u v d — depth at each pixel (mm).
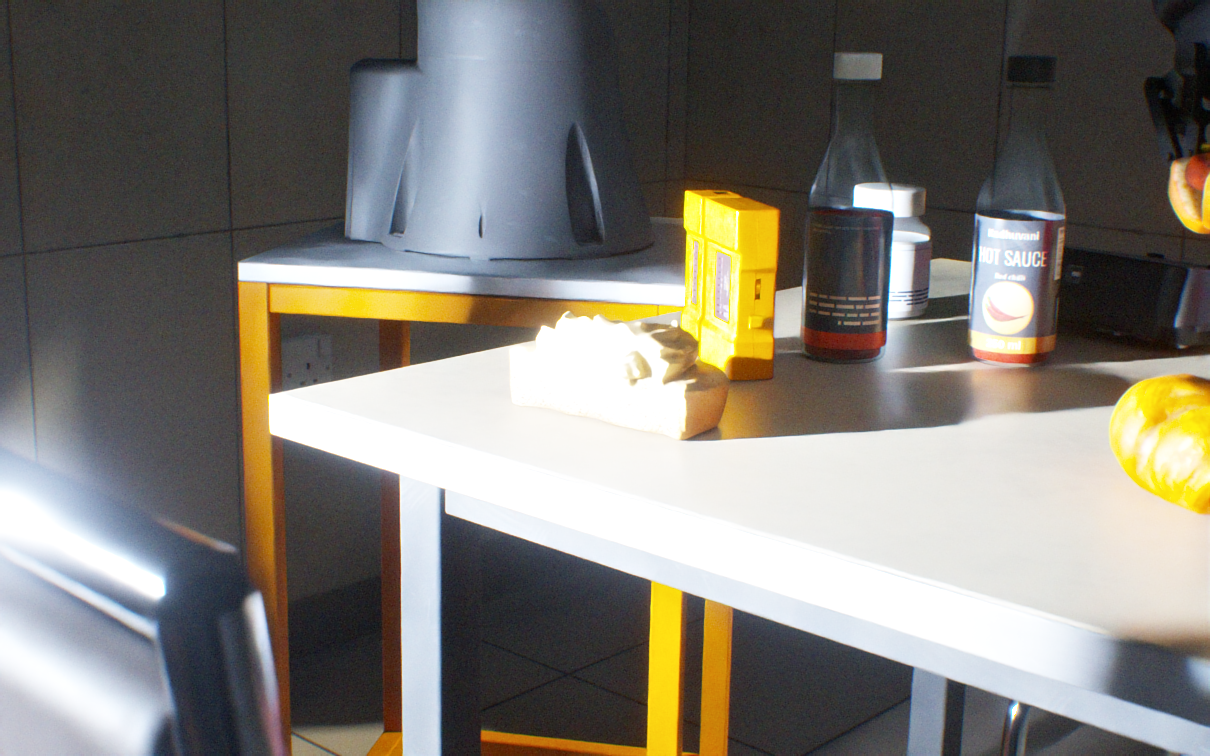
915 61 2552
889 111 2597
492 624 2602
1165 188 2316
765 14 2727
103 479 2133
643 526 759
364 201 1417
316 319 2346
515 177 1343
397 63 1417
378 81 1404
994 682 709
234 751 312
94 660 353
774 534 714
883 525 728
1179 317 1067
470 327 2574
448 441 848
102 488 2134
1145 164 2330
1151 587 658
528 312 1280
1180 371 1036
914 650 735
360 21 2315
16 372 2017
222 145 2181
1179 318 1067
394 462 874
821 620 767
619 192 1388
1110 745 2223
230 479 2282
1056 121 2410
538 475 801
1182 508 760
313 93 2276
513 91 1342
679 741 1341
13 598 384
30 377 2032
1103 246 2392
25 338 2018
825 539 708
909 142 2582
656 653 1320
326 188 2320
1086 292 1125
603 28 1378
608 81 1388
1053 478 803
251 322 1327
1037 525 732
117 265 2095
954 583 658
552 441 852
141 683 341
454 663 966
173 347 2178
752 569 719
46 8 1966
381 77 1403
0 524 348
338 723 2246
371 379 977
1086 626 618
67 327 2058
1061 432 887
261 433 1347
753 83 2766
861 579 681
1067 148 2405
